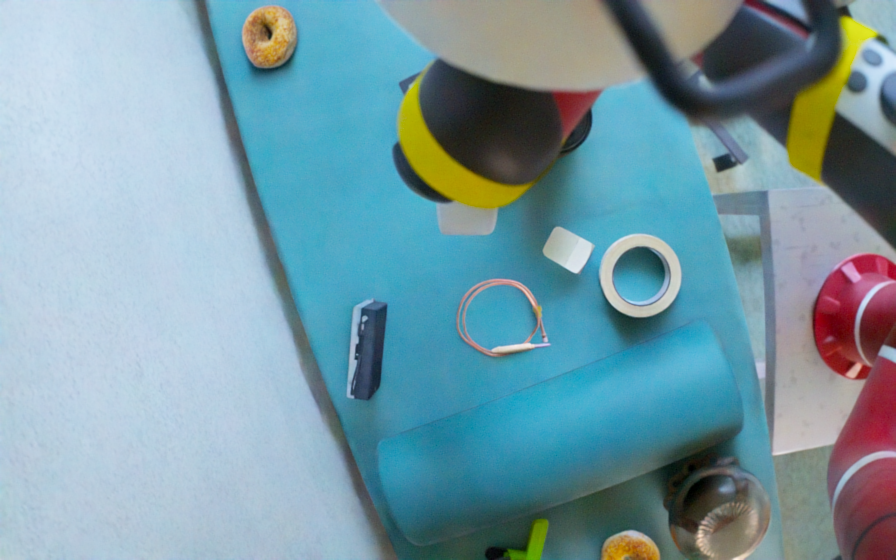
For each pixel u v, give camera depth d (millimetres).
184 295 667
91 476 429
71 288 476
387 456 818
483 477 766
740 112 147
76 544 381
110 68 609
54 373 426
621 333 814
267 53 786
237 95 832
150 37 717
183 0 839
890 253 798
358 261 844
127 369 526
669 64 147
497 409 805
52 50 501
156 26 738
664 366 742
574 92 321
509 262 819
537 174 343
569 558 870
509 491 765
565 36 198
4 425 353
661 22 192
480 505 773
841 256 812
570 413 757
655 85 151
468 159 318
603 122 777
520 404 795
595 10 183
